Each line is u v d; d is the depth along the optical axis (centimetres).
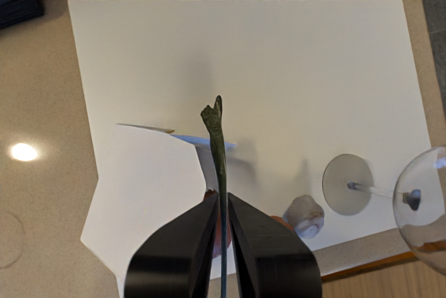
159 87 33.1
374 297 45.0
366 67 34.5
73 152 32.5
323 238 33.6
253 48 33.8
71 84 32.7
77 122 32.6
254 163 33.5
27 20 32.7
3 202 32.0
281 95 33.8
